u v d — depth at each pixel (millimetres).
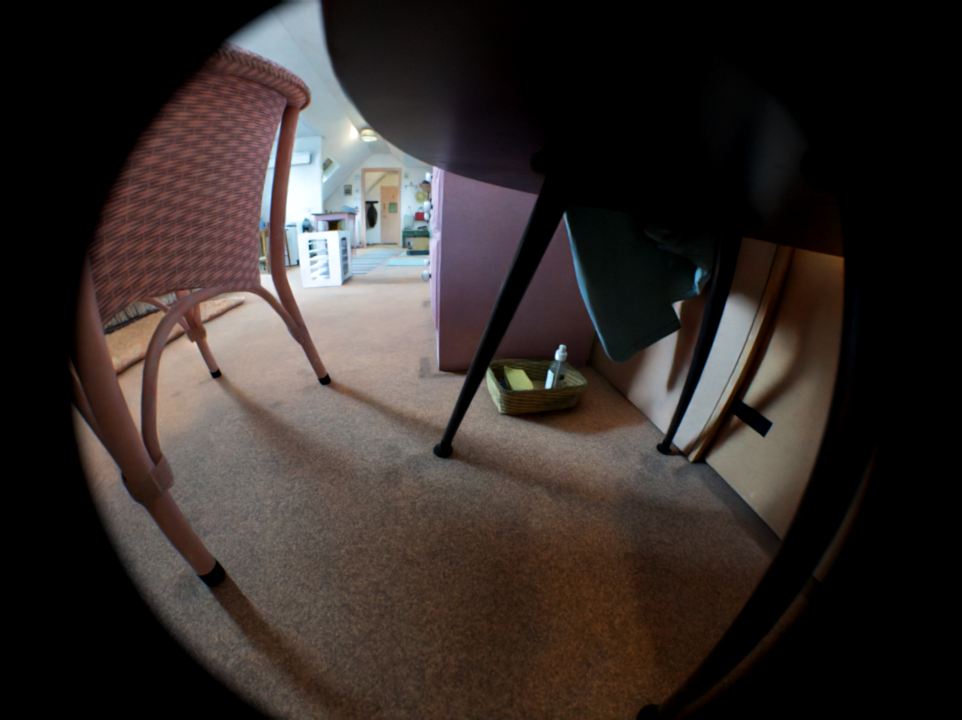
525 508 388
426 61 79
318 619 211
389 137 172
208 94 156
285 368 712
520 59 75
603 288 486
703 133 96
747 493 356
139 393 487
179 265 218
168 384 553
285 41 1322
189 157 178
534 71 83
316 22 1227
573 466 472
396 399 628
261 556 258
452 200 568
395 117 136
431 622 233
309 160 3451
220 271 290
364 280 2061
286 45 1372
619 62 65
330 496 370
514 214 607
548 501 401
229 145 227
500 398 585
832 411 77
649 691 152
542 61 75
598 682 171
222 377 628
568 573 293
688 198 226
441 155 225
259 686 130
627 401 685
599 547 325
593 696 159
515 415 607
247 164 276
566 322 775
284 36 1264
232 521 288
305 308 1287
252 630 177
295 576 249
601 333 528
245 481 356
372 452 469
